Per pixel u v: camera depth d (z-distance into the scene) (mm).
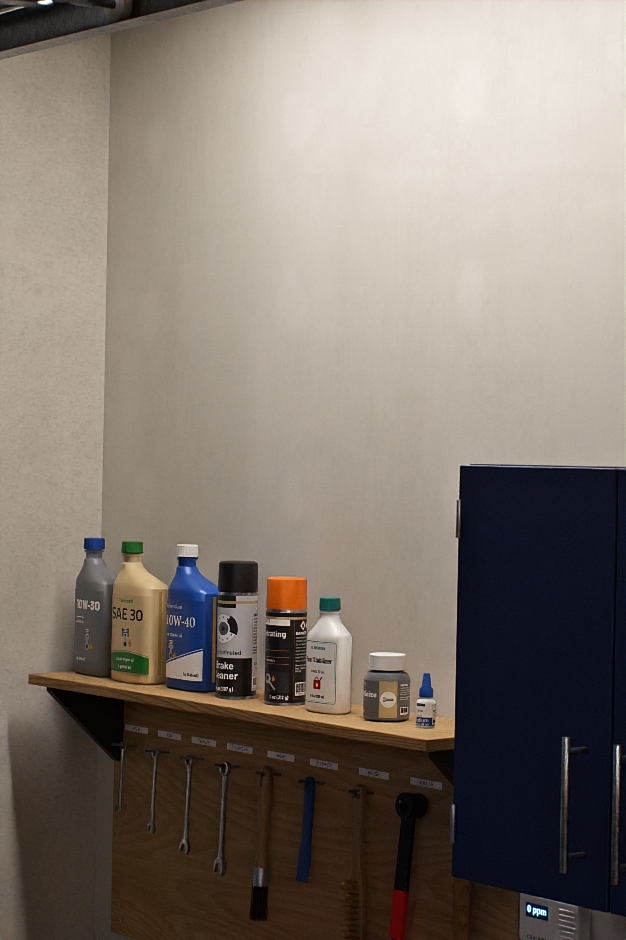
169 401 3868
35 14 3032
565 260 3127
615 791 2606
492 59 3248
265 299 3660
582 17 3107
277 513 3628
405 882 3273
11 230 3899
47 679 3792
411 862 3335
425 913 3310
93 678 3778
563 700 2727
